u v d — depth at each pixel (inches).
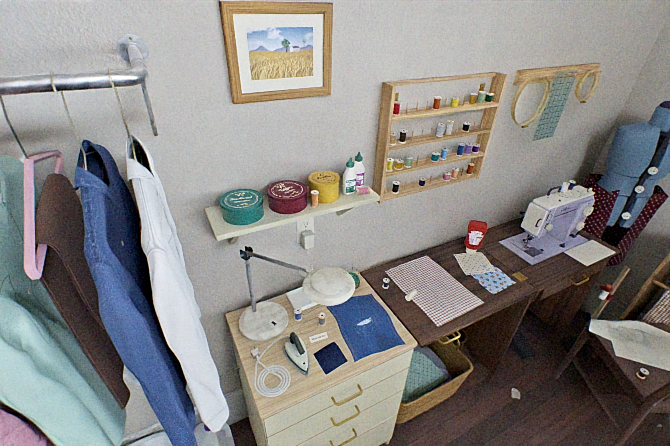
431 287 59.70
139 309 25.17
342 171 50.66
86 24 29.86
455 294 58.57
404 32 43.97
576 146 77.21
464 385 77.50
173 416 29.14
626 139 67.54
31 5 27.79
